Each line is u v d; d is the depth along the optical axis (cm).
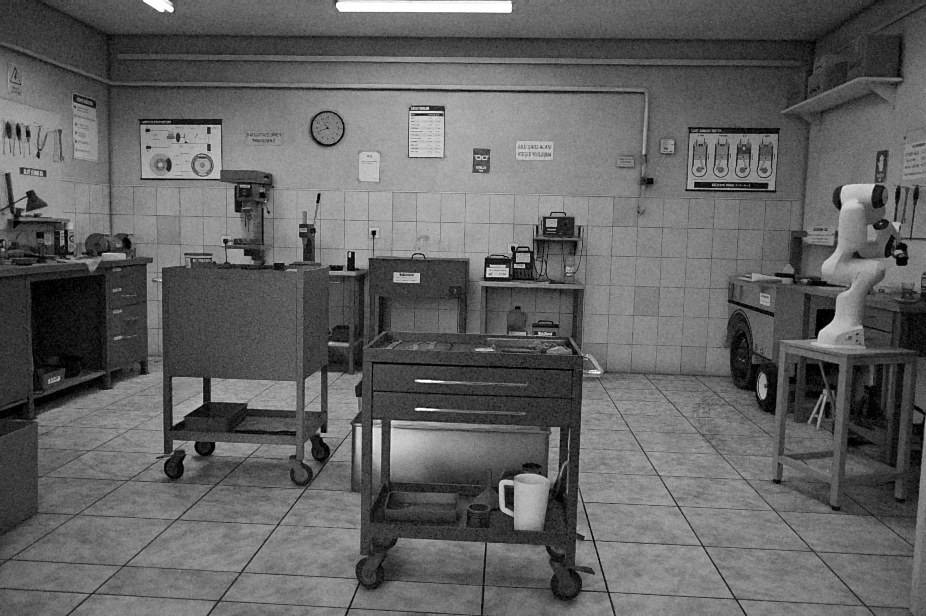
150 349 640.2
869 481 319.0
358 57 604.1
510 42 597.7
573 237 608.4
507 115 603.0
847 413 311.3
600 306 612.0
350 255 621.6
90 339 508.7
